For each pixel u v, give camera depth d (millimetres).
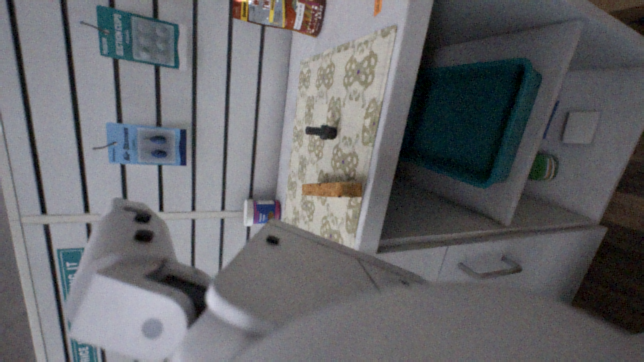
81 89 537
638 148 695
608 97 676
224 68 626
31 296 613
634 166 701
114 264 52
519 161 519
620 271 719
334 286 64
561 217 673
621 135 652
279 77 681
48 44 499
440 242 444
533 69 466
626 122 645
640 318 683
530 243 543
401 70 271
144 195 642
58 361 683
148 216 74
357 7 346
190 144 647
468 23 529
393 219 486
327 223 413
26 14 476
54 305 639
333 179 396
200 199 697
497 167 491
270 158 738
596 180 693
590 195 703
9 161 528
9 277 2252
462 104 640
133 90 571
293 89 632
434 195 697
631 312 698
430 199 654
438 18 527
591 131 688
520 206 720
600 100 690
